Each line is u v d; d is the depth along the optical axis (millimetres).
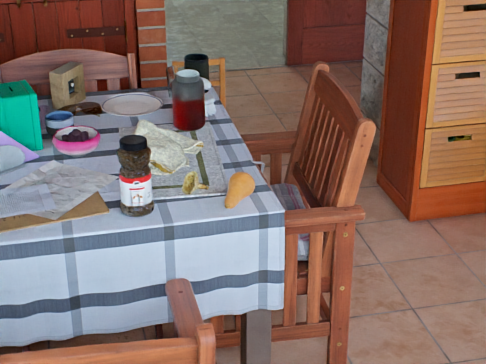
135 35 3742
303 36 5496
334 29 5524
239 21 6456
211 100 2775
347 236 2567
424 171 3684
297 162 3014
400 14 3658
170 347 1580
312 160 2858
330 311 2689
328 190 2701
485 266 3464
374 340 3037
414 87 3594
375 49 4128
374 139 4242
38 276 2143
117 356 1560
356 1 5490
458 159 3700
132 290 2214
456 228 3732
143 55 3768
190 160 2480
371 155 4316
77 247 2132
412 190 3712
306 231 2538
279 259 2277
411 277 3392
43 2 3585
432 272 3424
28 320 2182
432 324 3121
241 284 2285
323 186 2729
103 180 2370
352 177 2514
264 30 6260
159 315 2276
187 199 2278
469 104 3593
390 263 3482
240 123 4750
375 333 3072
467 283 3356
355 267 3455
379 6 4032
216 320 2625
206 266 2236
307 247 2654
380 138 4010
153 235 2167
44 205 2237
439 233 3694
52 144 2585
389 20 3766
